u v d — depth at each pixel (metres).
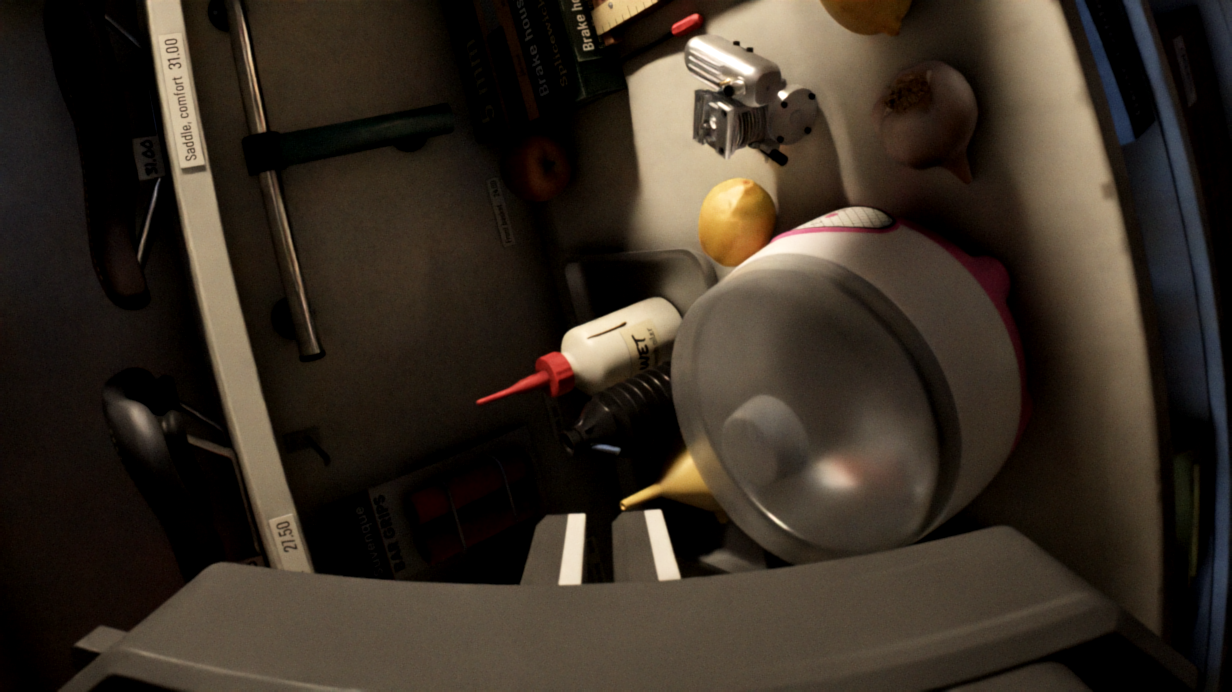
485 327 0.743
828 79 0.445
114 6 0.703
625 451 0.423
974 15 0.349
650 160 0.617
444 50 0.829
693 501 0.553
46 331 0.582
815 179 0.461
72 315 0.596
